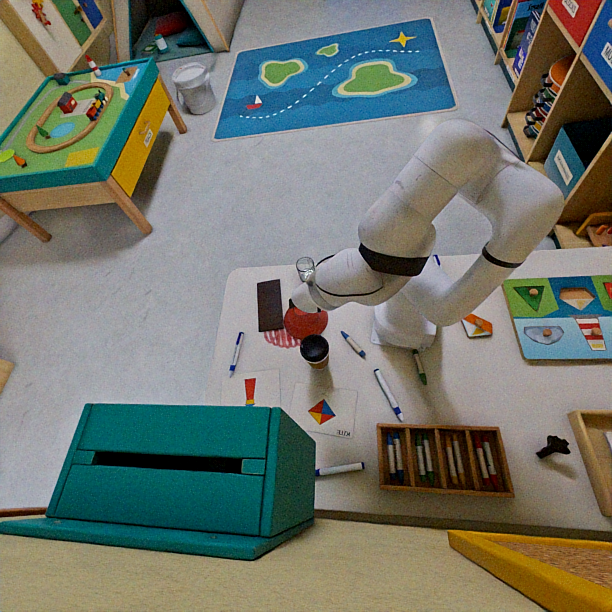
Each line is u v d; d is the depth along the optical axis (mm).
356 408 765
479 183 463
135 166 1842
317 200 1853
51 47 2192
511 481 620
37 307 1826
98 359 1589
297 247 1713
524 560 229
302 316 835
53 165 1648
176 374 1477
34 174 1612
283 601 176
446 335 812
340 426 750
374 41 2583
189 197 2058
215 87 2673
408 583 228
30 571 200
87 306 1766
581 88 1315
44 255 2029
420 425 693
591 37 1149
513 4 1905
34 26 2080
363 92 2275
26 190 1756
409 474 658
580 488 624
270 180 2004
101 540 288
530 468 652
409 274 519
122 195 1733
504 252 456
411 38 2509
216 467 619
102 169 1597
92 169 1566
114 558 245
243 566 245
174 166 2245
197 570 226
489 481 642
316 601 180
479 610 182
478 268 487
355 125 2121
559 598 173
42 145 1766
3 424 1506
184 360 1505
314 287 555
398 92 2205
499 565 251
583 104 1367
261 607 166
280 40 2876
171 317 1635
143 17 3454
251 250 1757
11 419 1511
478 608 185
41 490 1329
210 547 271
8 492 1349
